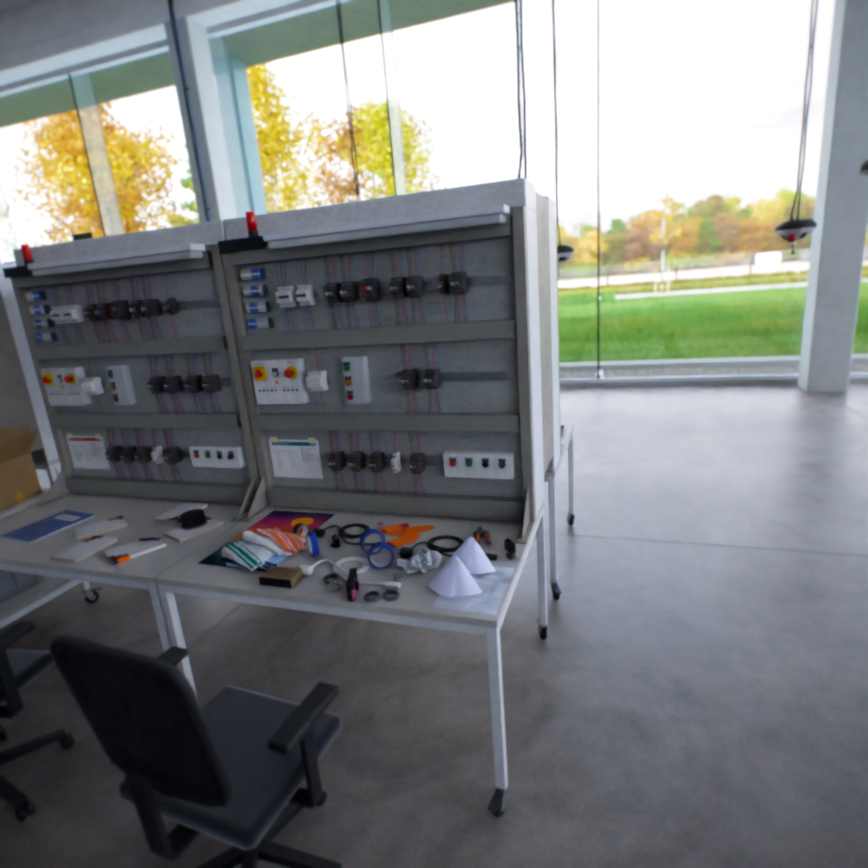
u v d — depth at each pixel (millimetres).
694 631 2771
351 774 2118
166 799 1510
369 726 2342
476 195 2104
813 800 1870
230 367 2664
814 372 7162
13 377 3733
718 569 3304
